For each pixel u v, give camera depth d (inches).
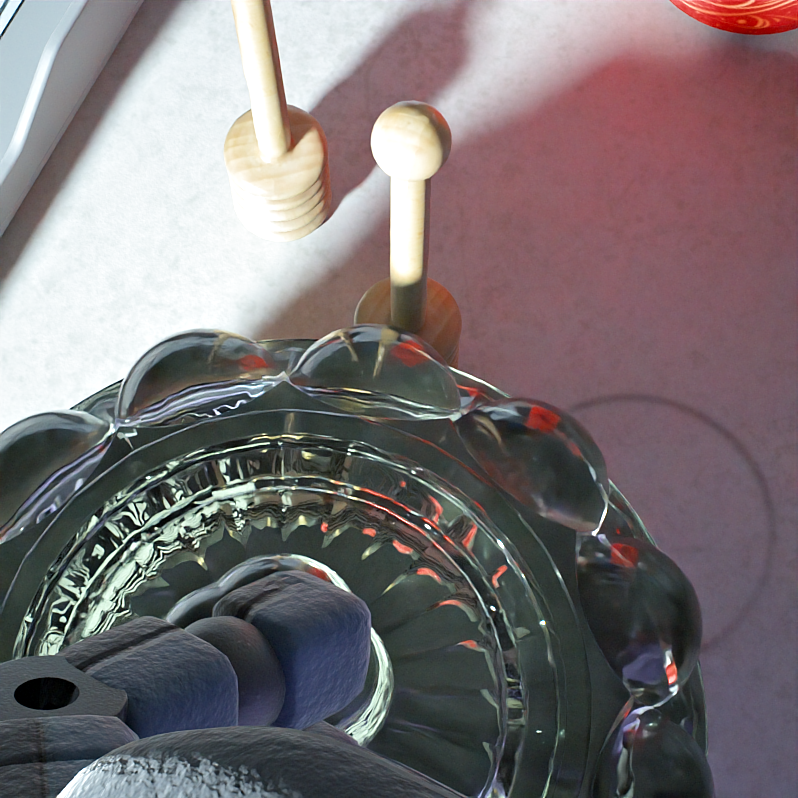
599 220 16.42
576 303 16.21
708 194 16.48
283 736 6.14
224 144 15.57
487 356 16.08
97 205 16.47
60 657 8.48
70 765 7.64
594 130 16.65
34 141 15.99
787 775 15.12
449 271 16.29
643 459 15.83
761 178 16.52
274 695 8.86
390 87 16.77
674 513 15.71
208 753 6.10
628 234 16.38
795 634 15.43
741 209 16.45
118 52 16.86
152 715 8.25
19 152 15.83
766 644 15.41
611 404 15.97
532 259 16.32
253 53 13.71
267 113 14.63
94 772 6.27
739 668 15.35
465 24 16.93
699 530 15.67
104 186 16.51
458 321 15.12
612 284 16.26
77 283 16.27
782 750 15.17
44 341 16.13
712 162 16.57
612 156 16.58
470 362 16.07
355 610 9.19
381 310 15.11
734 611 15.48
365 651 9.29
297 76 16.80
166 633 8.69
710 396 15.98
